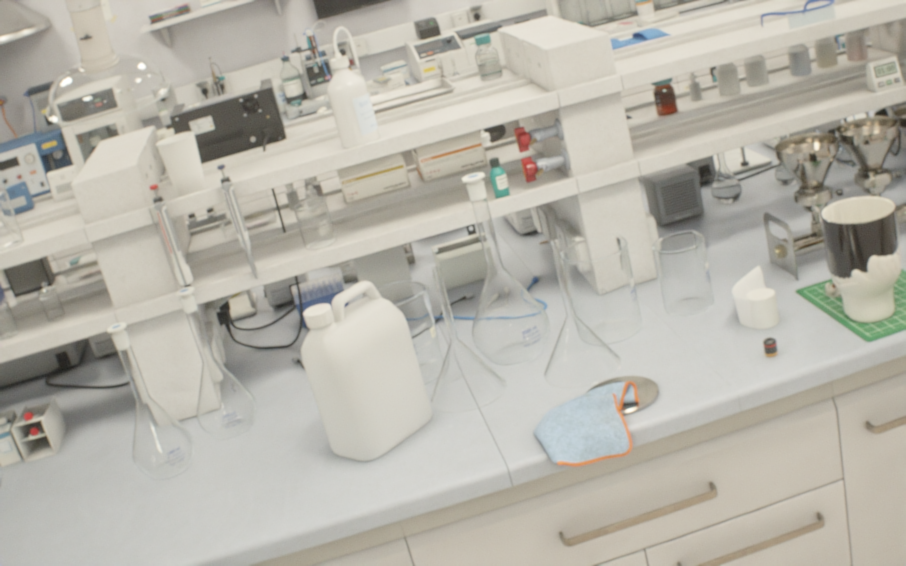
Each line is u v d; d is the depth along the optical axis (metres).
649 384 1.983
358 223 2.441
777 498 2.022
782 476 2.009
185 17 5.378
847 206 2.044
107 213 2.180
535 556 1.956
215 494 1.996
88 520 2.007
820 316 2.087
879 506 2.079
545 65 2.295
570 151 2.329
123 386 2.612
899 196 2.568
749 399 1.902
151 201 2.230
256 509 1.910
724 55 2.308
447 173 2.633
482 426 2.007
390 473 1.924
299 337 2.641
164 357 2.294
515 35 2.522
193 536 1.869
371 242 2.285
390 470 1.934
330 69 5.553
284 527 1.831
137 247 2.213
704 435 1.956
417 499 1.836
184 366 2.308
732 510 2.009
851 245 1.941
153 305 2.235
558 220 2.566
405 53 5.905
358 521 1.827
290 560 1.874
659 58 2.405
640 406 1.918
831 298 2.142
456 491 1.845
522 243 2.894
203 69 5.723
